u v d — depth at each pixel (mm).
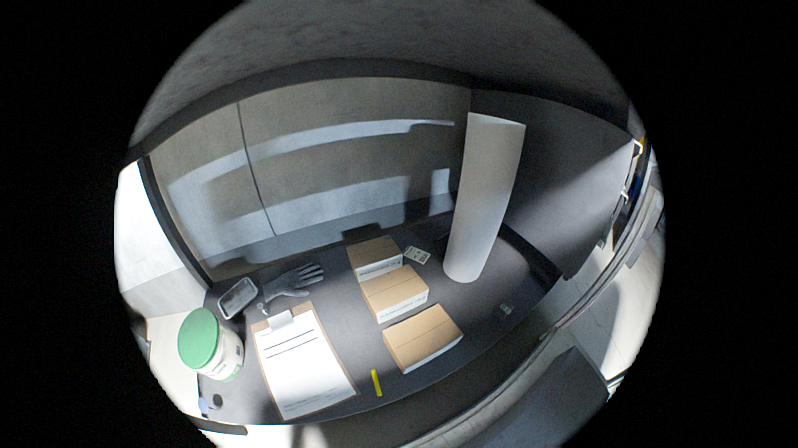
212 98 242
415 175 765
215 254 554
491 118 298
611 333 388
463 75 482
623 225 809
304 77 338
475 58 295
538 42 107
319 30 158
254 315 477
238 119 370
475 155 370
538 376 326
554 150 346
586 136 237
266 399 274
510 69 299
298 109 446
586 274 749
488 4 68
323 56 300
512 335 587
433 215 946
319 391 323
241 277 598
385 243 653
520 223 537
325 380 349
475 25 132
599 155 221
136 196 216
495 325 456
